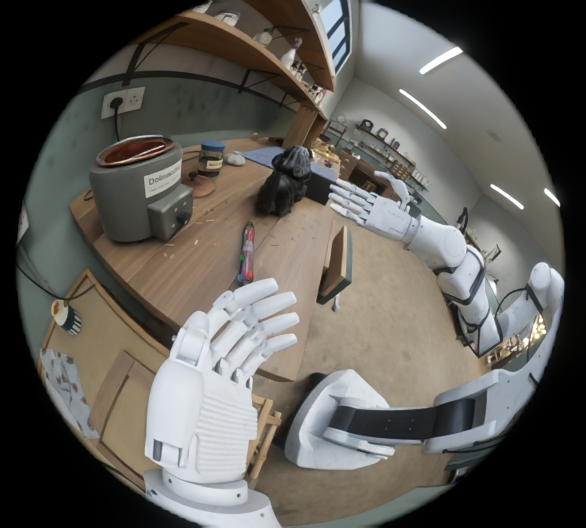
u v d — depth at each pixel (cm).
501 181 108.5
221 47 16.0
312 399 62.1
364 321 144.3
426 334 171.3
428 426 19.9
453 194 296.9
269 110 85.5
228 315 11.0
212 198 33.4
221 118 55.6
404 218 26.7
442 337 184.6
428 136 236.3
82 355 14.2
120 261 16.5
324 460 35.7
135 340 27.0
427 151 263.6
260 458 23.6
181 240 23.7
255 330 13.0
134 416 15.0
